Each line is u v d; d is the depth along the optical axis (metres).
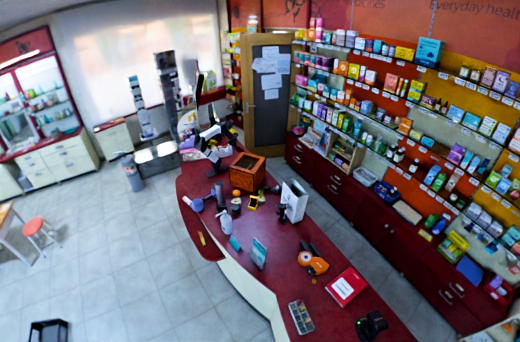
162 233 2.532
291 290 1.001
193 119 2.280
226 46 4.294
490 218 0.921
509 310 0.709
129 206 2.945
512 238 0.737
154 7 3.219
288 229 1.335
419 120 1.488
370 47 1.520
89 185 3.404
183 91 4.413
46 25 2.361
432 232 1.456
